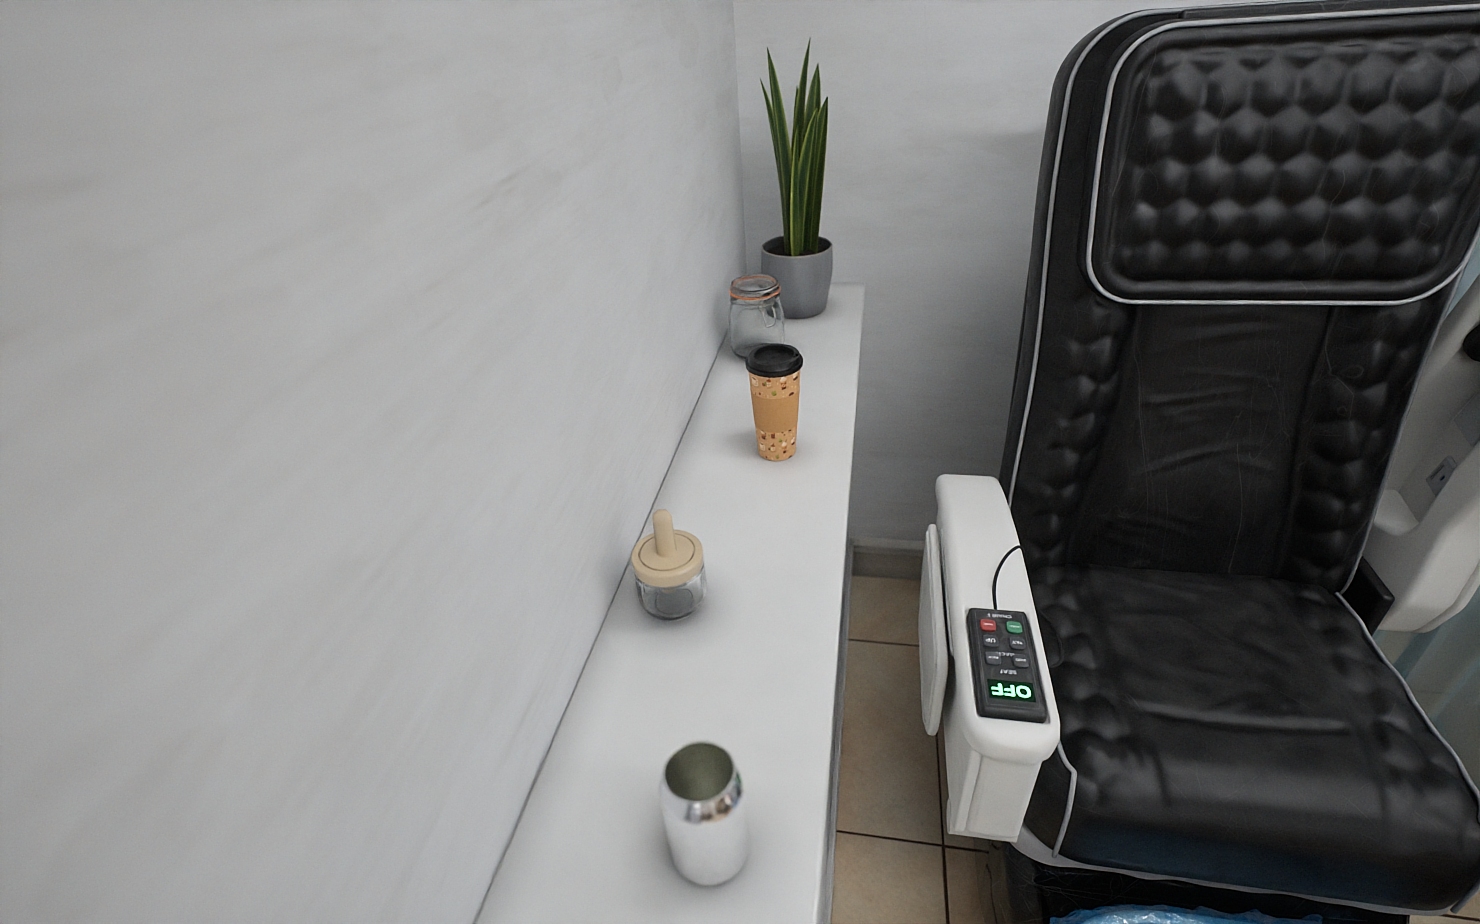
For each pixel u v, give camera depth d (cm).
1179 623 118.0
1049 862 108.7
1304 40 90.3
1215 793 95.0
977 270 162.3
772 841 62.7
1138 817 96.3
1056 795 100.2
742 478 107.2
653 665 79.5
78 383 27.6
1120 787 97.0
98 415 28.4
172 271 31.1
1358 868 92.7
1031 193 151.5
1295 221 96.8
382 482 45.4
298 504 38.7
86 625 28.3
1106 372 113.5
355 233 42.0
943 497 122.9
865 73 144.7
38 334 26.2
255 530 36.0
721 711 74.0
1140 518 123.6
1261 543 121.8
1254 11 93.6
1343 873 93.7
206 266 32.7
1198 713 103.8
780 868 60.8
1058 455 120.7
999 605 98.8
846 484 104.2
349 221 41.4
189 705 32.9
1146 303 106.1
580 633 79.1
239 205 34.2
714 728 72.4
